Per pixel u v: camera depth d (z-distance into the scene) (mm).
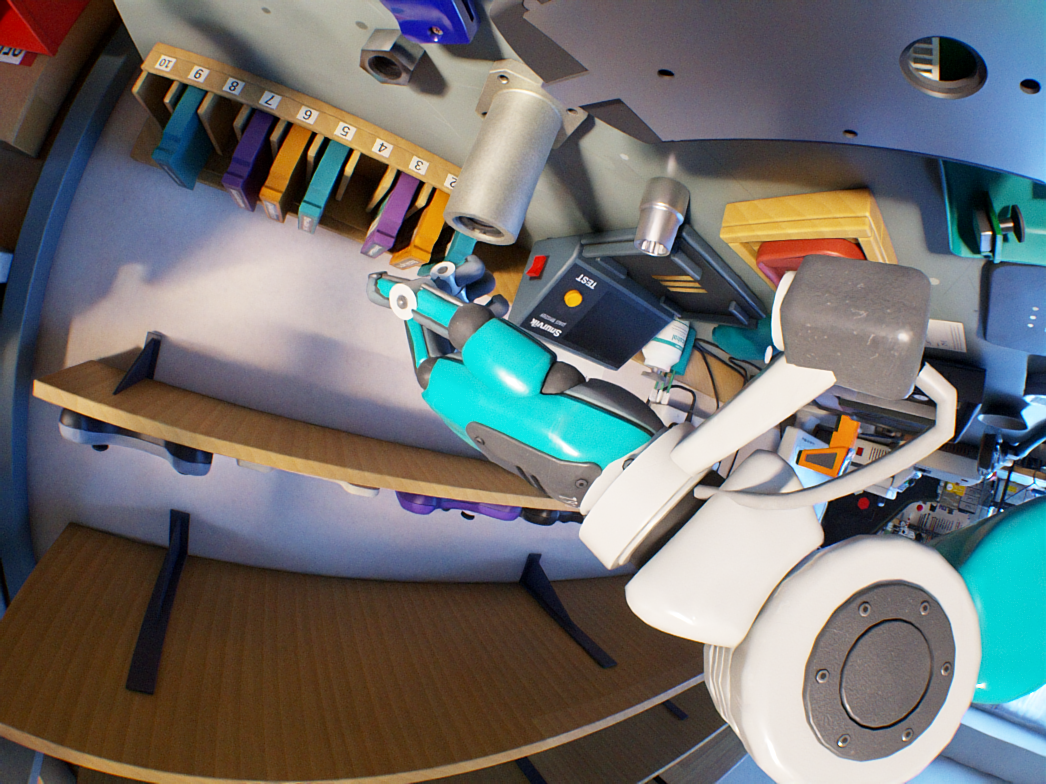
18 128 110
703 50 73
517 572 603
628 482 88
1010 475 1104
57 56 112
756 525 72
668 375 668
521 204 189
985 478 1362
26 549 182
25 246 161
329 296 394
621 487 88
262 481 380
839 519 1360
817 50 57
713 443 73
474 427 108
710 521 76
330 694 258
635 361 633
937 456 575
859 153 137
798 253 202
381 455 391
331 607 377
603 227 345
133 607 216
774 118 90
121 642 175
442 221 319
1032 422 282
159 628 214
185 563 314
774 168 180
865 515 1277
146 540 303
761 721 50
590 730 325
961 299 190
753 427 62
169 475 318
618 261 366
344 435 408
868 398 455
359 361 425
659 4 63
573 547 661
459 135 255
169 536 314
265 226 342
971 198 114
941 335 249
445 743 253
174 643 214
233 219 322
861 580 58
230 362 346
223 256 324
